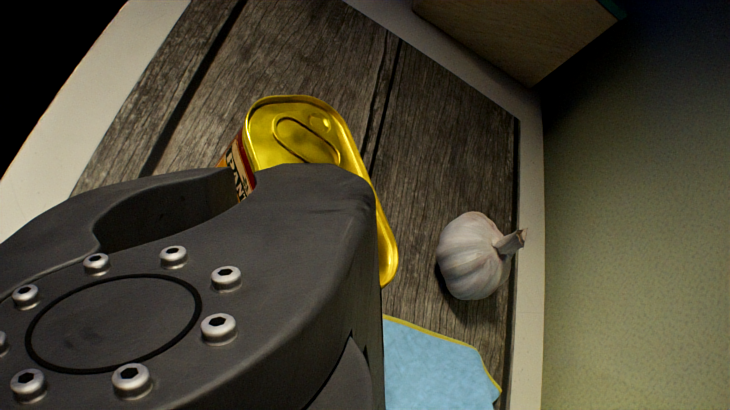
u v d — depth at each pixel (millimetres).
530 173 513
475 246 363
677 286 363
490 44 539
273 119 263
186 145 326
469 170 462
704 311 334
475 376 341
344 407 70
